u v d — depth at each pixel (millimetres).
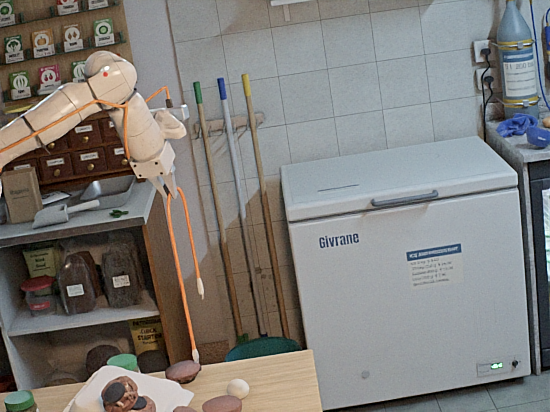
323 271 3452
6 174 3560
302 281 3459
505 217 3426
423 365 3578
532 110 3818
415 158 3731
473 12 3859
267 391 2099
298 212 3381
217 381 2180
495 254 3465
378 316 3512
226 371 2222
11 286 3714
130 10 3807
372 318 3513
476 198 3401
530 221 3504
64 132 1642
